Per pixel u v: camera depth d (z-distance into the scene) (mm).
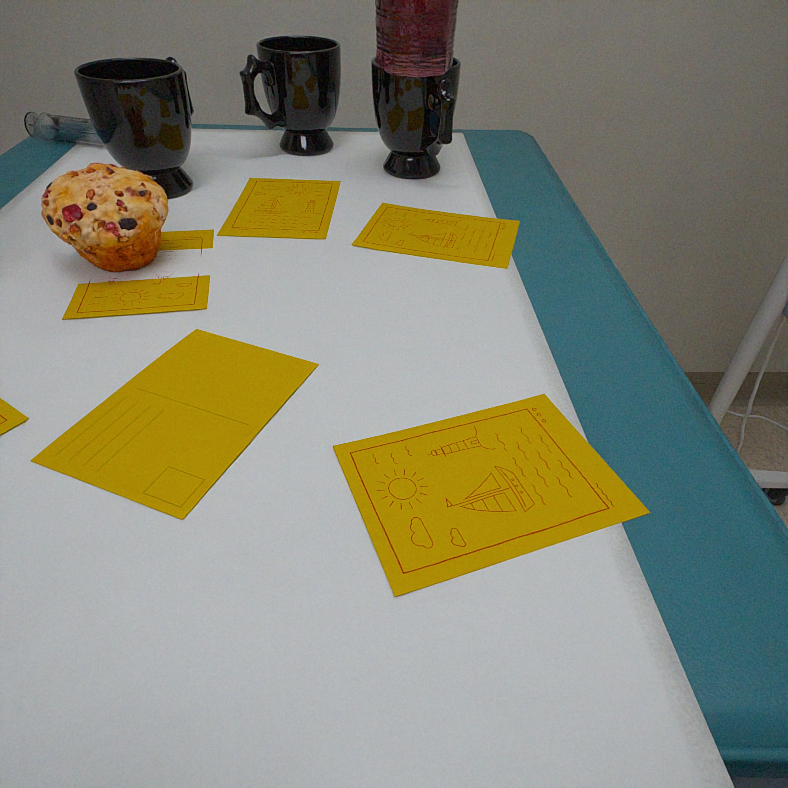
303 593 274
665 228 1237
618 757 226
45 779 218
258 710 235
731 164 1154
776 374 1500
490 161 735
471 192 656
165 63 599
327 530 302
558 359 420
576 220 609
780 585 285
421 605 271
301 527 303
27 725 231
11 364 402
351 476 328
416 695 241
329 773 219
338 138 791
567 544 298
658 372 411
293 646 255
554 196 652
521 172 708
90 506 311
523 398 386
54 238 546
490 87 1054
